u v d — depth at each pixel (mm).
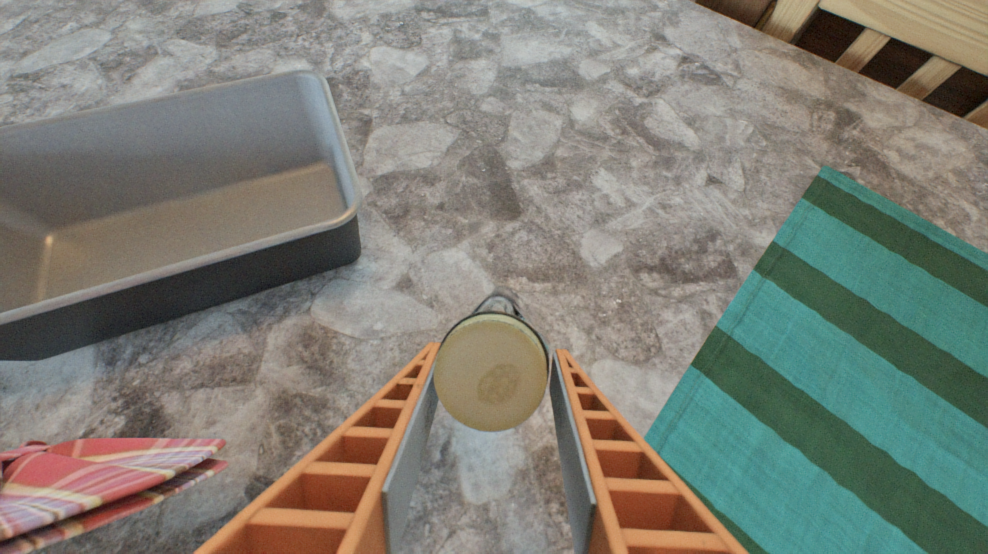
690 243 283
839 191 313
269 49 364
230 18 383
